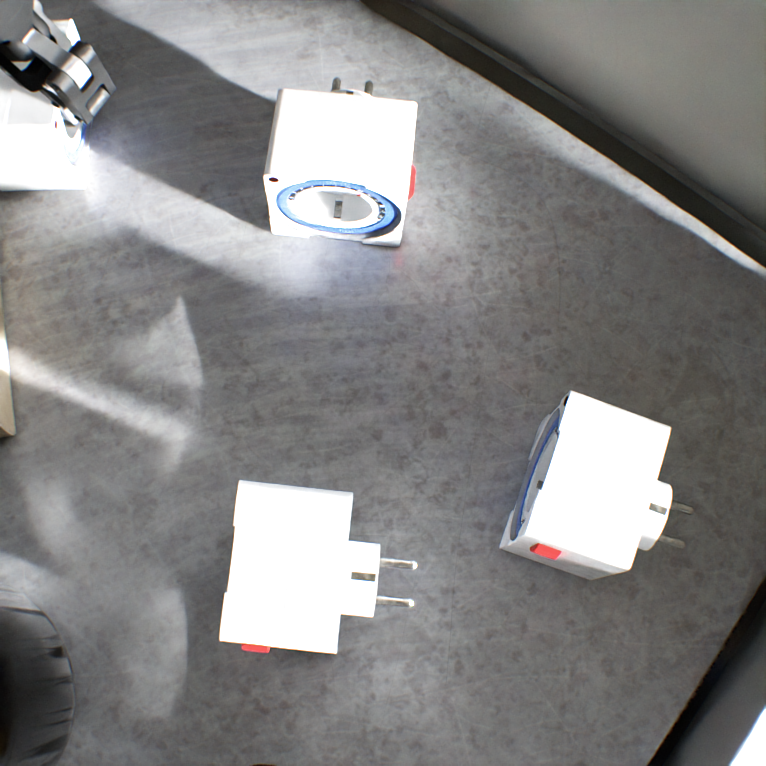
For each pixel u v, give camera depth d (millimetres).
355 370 527
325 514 431
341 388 524
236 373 523
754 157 532
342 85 573
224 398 519
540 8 541
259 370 524
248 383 522
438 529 507
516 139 569
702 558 510
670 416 529
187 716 475
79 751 467
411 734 479
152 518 501
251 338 529
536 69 602
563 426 447
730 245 559
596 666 492
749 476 523
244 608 418
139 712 474
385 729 479
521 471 517
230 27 581
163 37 577
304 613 419
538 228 555
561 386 531
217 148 558
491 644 493
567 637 495
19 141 486
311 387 523
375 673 486
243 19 583
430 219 552
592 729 483
